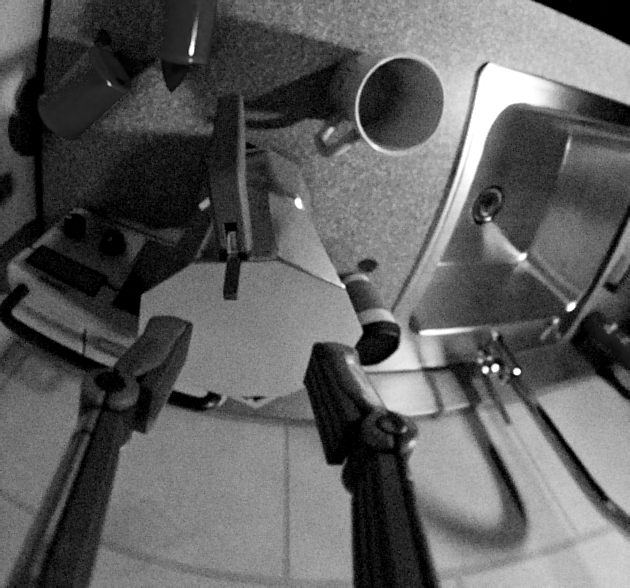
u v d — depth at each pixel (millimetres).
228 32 315
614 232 224
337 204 314
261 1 306
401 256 305
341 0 292
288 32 305
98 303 225
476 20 265
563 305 261
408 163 295
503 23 258
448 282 403
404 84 258
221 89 323
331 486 163
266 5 306
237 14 312
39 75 376
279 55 309
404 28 283
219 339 132
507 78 260
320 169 313
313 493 158
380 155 300
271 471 193
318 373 56
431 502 111
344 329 120
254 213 177
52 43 353
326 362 57
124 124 346
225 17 314
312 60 304
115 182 357
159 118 338
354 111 211
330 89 291
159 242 338
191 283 130
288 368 128
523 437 139
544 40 246
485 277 396
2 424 193
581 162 337
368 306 249
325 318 121
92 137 356
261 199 198
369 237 311
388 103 289
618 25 803
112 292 243
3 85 311
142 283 263
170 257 168
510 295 333
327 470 186
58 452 184
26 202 371
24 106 354
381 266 311
